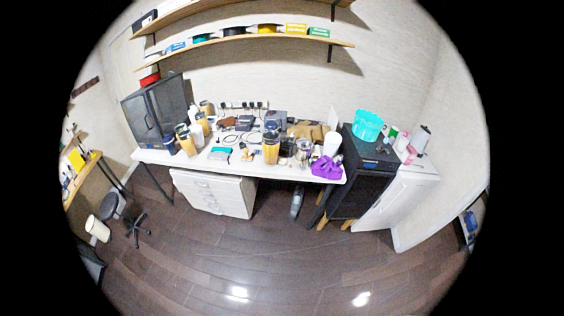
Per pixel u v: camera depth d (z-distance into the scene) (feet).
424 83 2.142
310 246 3.832
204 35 1.963
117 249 2.621
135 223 3.395
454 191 1.502
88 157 2.279
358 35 1.995
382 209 2.912
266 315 2.330
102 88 2.543
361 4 1.373
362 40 2.054
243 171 2.482
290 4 1.755
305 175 2.406
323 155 2.766
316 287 2.906
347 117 3.545
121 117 4.039
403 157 2.289
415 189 2.294
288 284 3.021
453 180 1.580
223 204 3.805
